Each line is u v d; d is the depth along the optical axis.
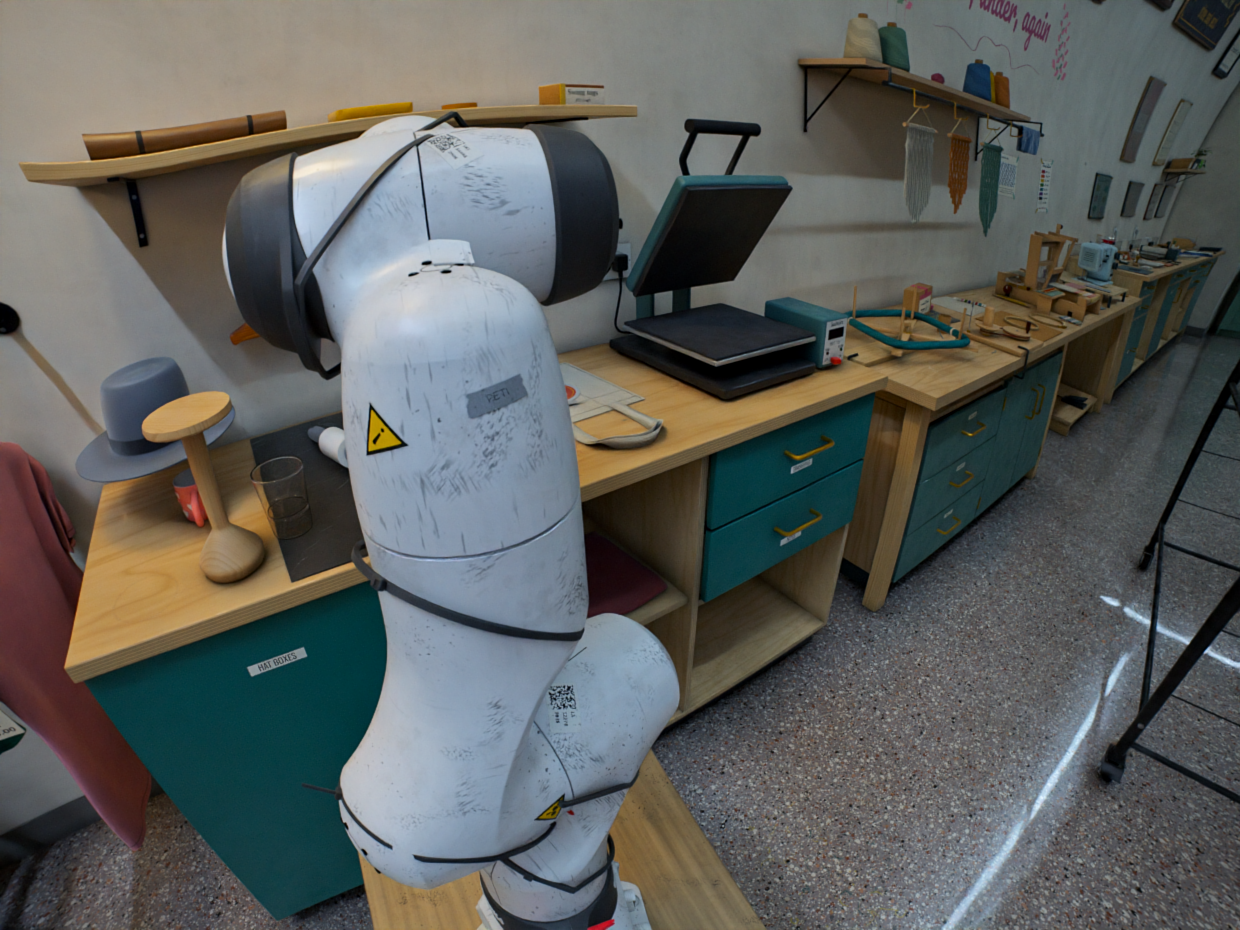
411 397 0.239
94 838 1.165
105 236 0.845
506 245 0.299
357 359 0.244
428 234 0.288
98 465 0.792
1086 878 1.064
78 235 0.820
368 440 0.251
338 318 0.272
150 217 0.880
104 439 0.876
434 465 0.247
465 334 0.238
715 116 1.487
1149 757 1.294
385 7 0.955
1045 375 2.217
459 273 0.256
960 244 2.446
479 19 1.066
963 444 1.855
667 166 1.472
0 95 0.718
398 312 0.238
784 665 1.754
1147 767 1.271
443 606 0.276
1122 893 1.039
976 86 1.806
